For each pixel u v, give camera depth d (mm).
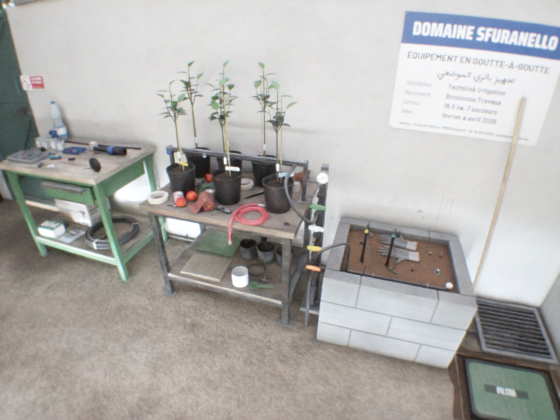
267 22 1705
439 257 1825
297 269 2155
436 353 1656
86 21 2007
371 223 2071
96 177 1846
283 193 1658
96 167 1879
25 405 1447
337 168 2009
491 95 1543
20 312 1978
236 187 1763
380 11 1520
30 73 2372
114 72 2142
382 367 1716
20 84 2475
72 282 2253
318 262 1902
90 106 2351
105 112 2336
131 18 1911
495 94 1535
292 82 1831
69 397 1512
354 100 1777
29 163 2048
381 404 1533
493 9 1361
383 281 1603
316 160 2026
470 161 1740
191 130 2190
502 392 1540
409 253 1843
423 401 1538
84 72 2215
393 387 1611
